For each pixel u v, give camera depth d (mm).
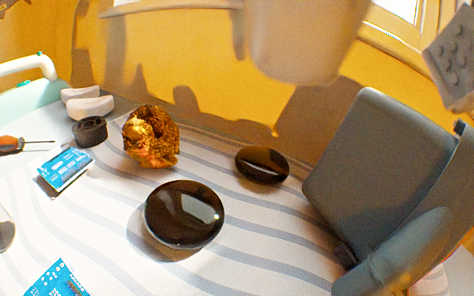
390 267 53
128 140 149
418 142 68
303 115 273
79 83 522
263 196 169
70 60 495
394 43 139
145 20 298
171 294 78
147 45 326
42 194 100
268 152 200
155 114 173
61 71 574
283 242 126
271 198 169
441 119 156
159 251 102
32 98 217
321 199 128
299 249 121
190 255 106
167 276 88
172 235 98
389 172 84
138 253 96
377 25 246
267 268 105
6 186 79
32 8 277
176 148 189
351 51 197
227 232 128
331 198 120
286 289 91
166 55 320
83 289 53
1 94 143
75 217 100
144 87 383
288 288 92
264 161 183
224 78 298
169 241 96
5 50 246
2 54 238
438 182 51
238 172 195
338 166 120
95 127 175
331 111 250
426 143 63
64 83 309
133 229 111
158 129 172
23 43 331
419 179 64
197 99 340
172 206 115
